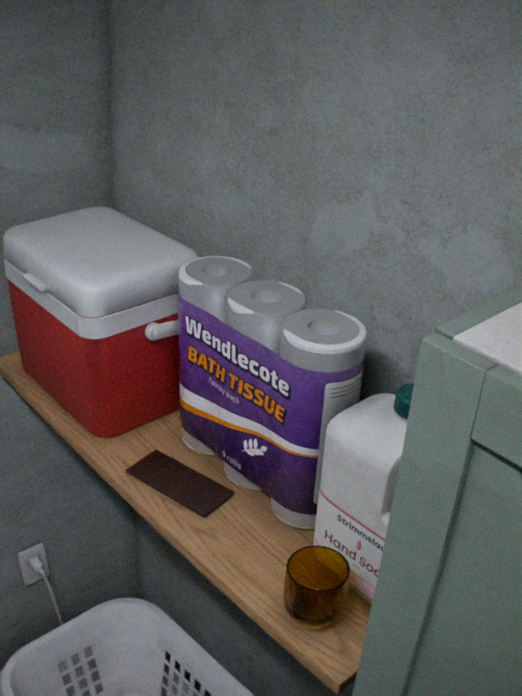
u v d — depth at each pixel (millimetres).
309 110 1006
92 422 1209
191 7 1120
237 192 1185
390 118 905
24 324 1302
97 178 1448
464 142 835
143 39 1245
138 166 1384
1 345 1459
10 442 1571
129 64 1301
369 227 995
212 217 1257
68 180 1406
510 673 602
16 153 1308
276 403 984
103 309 1097
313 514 1036
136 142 1364
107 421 1204
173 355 1234
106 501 1843
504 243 839
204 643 1865
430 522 613
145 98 1297
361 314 1060
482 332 567
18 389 1358
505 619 589
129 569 2012
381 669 735
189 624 1896
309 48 966
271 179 1113
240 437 1077
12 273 1264
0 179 1309
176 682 1718
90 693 1615
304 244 1105
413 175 909
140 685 1673
